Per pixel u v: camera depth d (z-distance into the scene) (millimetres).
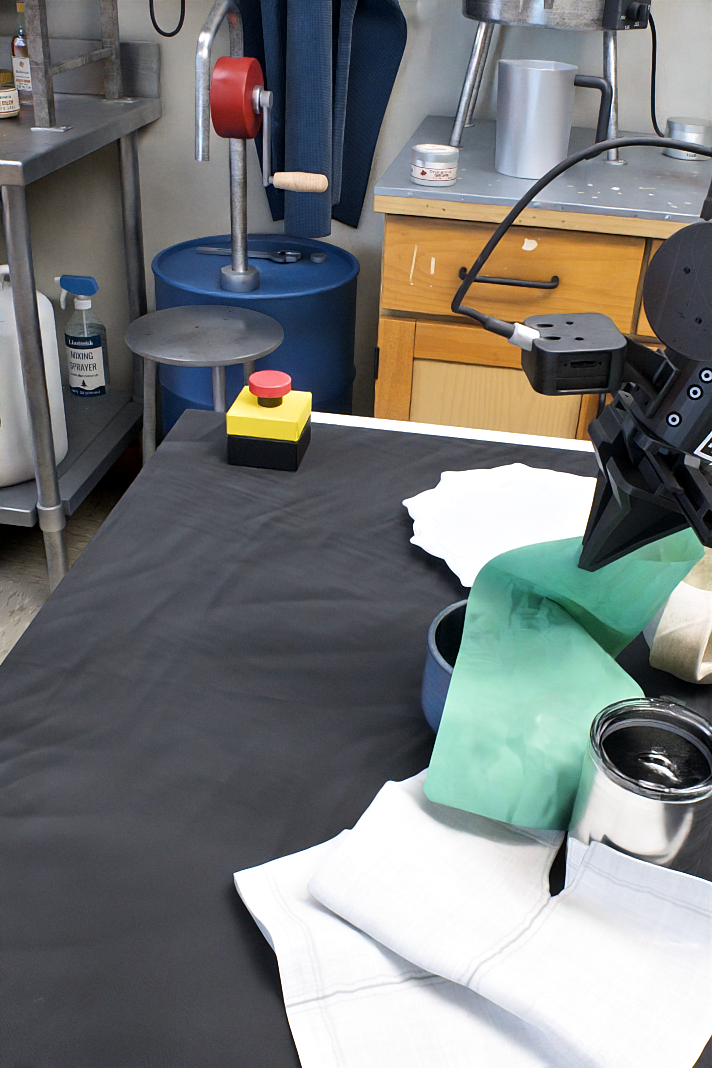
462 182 1479
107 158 2095
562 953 549
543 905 577
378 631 795
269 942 552
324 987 526
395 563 876
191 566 861
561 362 526
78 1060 493
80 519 2320
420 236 1484
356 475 1005
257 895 567
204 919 566
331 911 562
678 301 478
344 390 1957
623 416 594
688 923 540
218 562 867
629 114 1878
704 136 1669
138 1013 516
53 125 1709
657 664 706
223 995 527
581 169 1589
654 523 602
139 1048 500
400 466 1024
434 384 1599
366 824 579
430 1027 510
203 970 539
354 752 682
